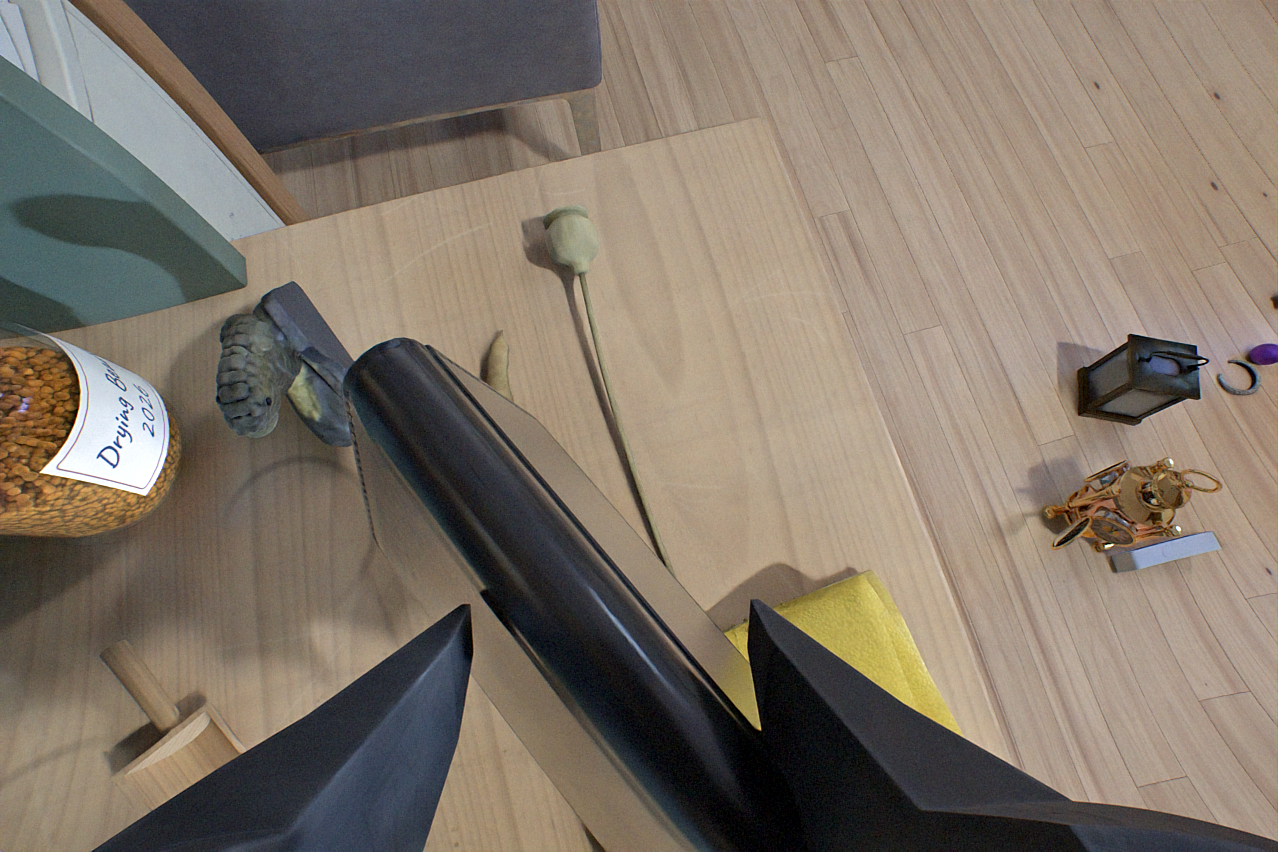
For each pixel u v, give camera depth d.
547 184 0.383
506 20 0.977
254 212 0.909
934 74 1.545
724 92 1.518
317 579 0.316
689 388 0.347
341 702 0.085
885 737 0.079
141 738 0.294
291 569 0.317
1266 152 1.489
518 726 0.145
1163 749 1.119
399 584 0.316
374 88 1.040
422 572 0.141
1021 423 1.291
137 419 0.290
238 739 0.282
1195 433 1.290
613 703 0.101
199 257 0.326
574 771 0.126
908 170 1.462
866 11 1.601
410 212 0.376
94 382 0.272
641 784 0.101
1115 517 1.070
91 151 0.261
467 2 0.934
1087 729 1.126
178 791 0.278
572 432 0.339
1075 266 1.398
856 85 1.530
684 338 0.356
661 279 0.366
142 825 0.064
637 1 1.599
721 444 0.338
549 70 1.087
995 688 1.146
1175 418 1.299
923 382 1.314
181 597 0.312
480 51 1.020
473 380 0.146
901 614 0.315
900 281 1.380
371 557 0.319
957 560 1.212
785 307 0.362
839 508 0.330
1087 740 1.121
